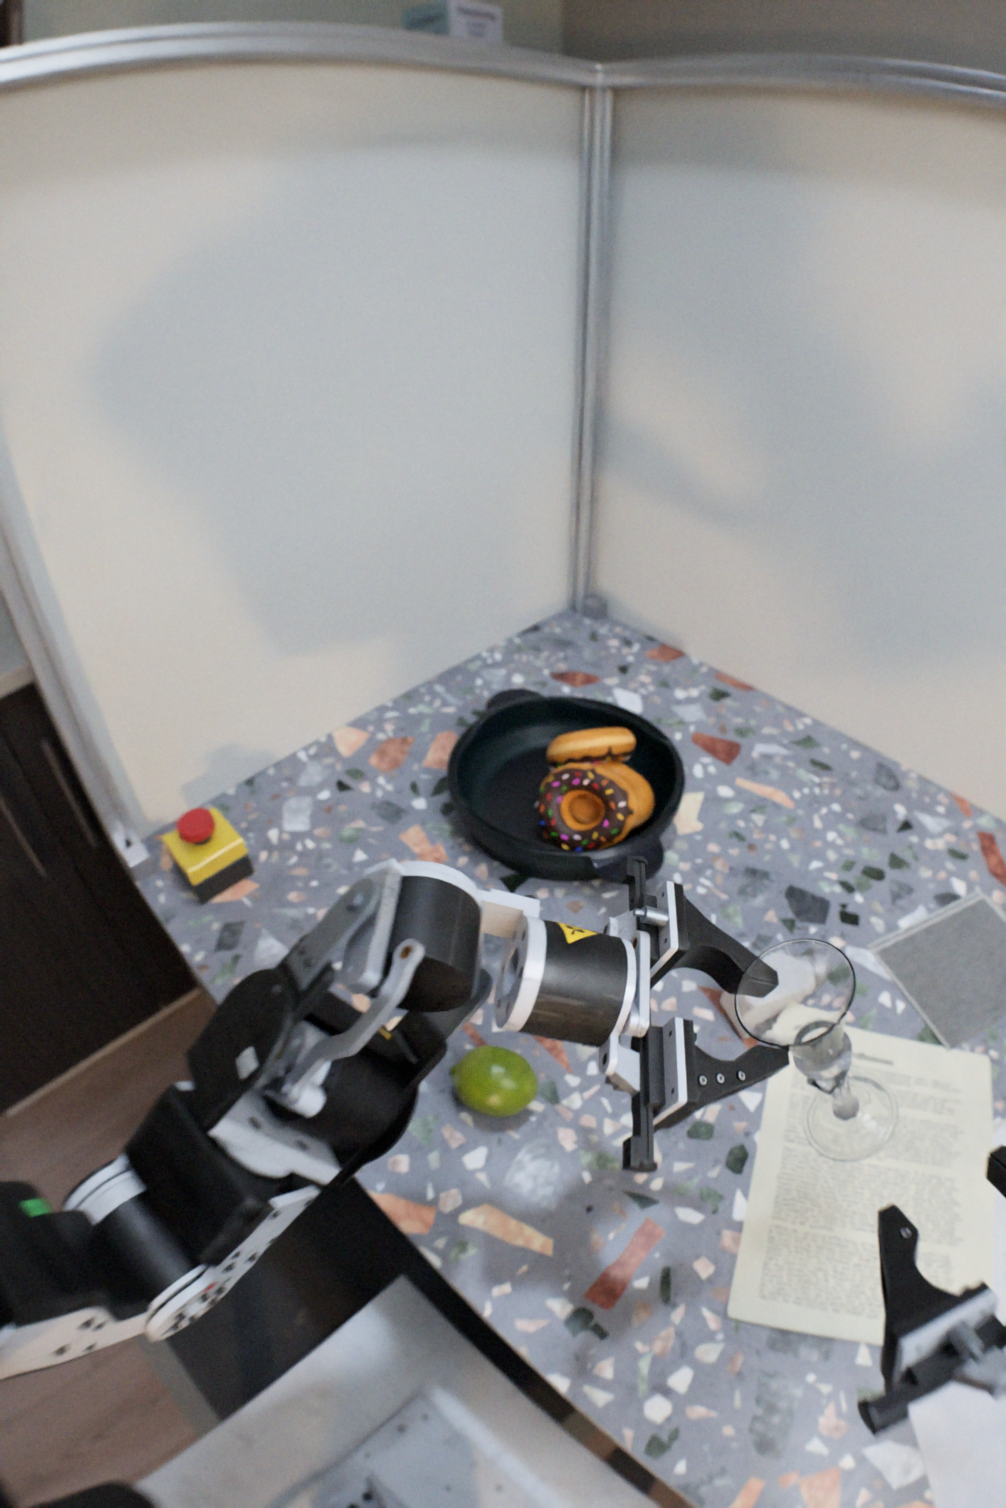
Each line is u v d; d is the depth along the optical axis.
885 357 0.678
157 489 0.636
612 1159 0.551
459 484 0.910
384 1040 0.343
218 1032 0.318
